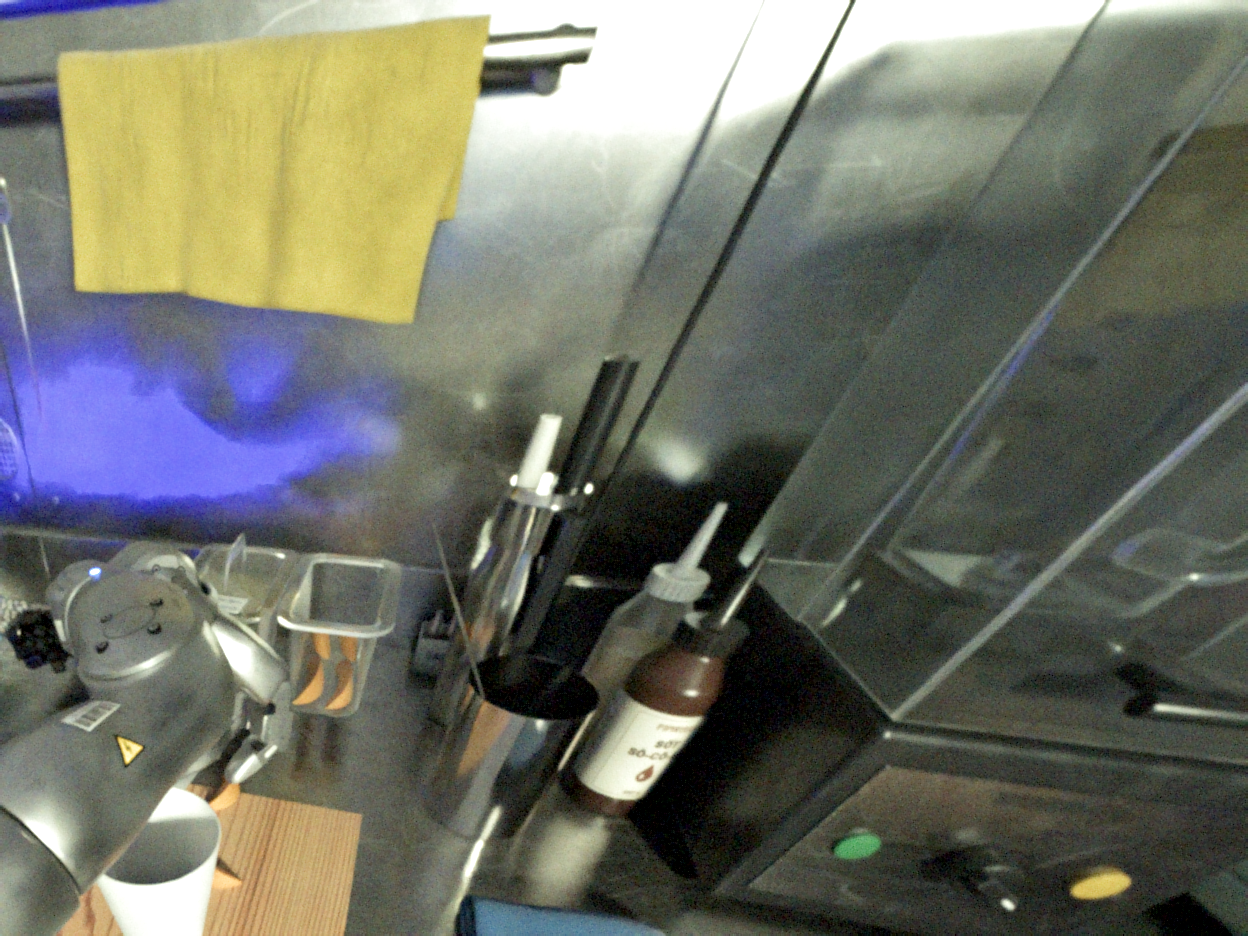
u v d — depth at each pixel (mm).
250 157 448
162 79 432
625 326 496
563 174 447
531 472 453
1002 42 363
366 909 456
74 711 224
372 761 585
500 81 424
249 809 535
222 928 443
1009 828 343
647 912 450
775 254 447
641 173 437
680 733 451
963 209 410
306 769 577
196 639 246
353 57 401
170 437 655
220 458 657
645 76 407
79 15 456
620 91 414
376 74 403
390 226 449
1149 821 319
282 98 423
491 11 405
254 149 445
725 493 558
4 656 746
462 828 504
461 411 568
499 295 503
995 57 367
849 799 357
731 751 448
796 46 383
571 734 420
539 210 463
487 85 427
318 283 486
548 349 520
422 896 464
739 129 412
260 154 447
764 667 431
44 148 515
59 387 650
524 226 471
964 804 340
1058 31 356
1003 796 331
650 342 499
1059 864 351
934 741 322
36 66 481
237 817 528
